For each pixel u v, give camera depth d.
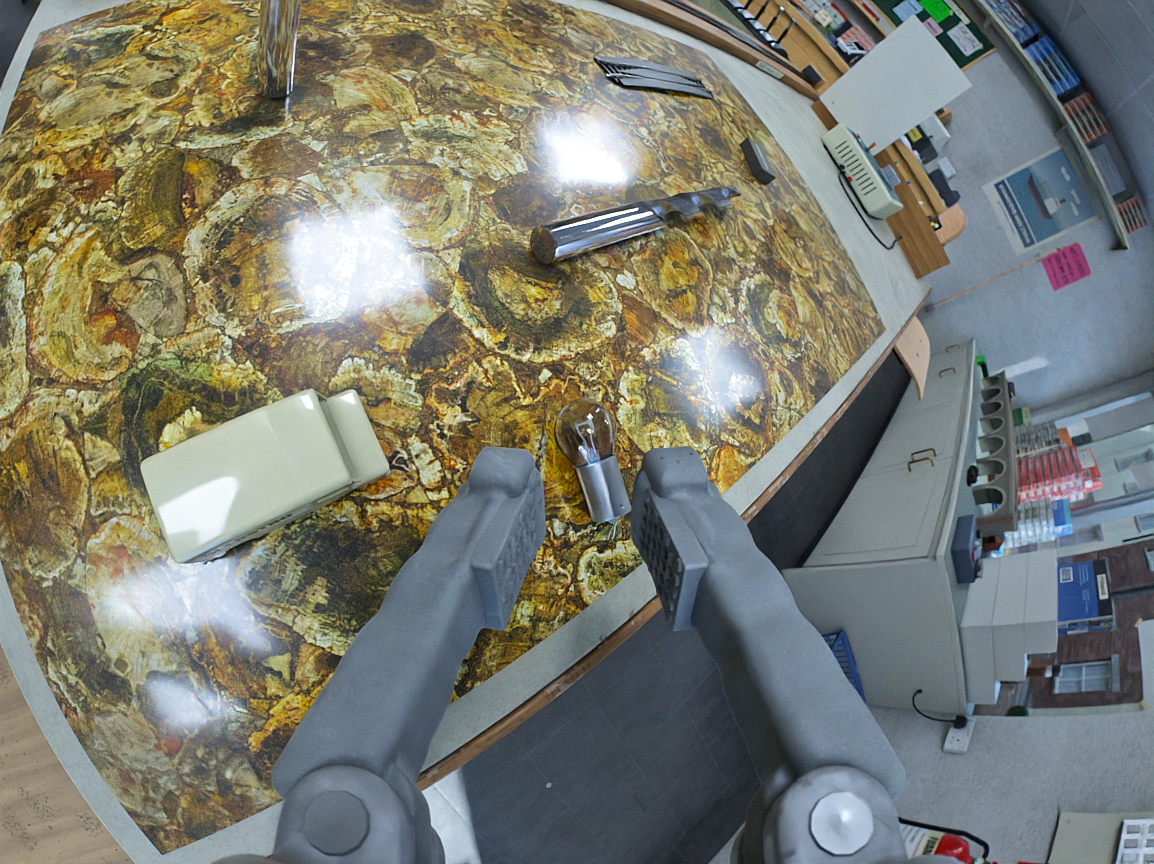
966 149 2.004
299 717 0.095
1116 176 1.099
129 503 0.085
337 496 0.110
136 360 0.094
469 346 0.156
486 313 0.163
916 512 1.248
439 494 0.137
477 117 0.189
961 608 0.994
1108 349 1.636
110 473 0.083
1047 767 0.544
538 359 0.170
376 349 0.138
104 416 0.085
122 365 0.091
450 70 0.190
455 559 0.086
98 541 0.077
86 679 0.062
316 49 0.150
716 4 0.615
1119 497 1.093
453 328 0.155
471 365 0.155
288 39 0.111
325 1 0.159
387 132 0.160
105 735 0.060
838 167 0.554
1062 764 0.509
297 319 0.126
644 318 0.206
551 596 0.147
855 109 0.562
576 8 0.290
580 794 0.891
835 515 1.698
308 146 0.140
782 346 0.268
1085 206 1.449
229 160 0.121
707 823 1.033
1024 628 0.777
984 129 1.820
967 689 0.960
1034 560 0.929
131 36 0.093
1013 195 1.875
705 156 0.297
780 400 0.249
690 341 0.219
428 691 0.063
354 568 0.117
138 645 0.076
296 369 0.123
